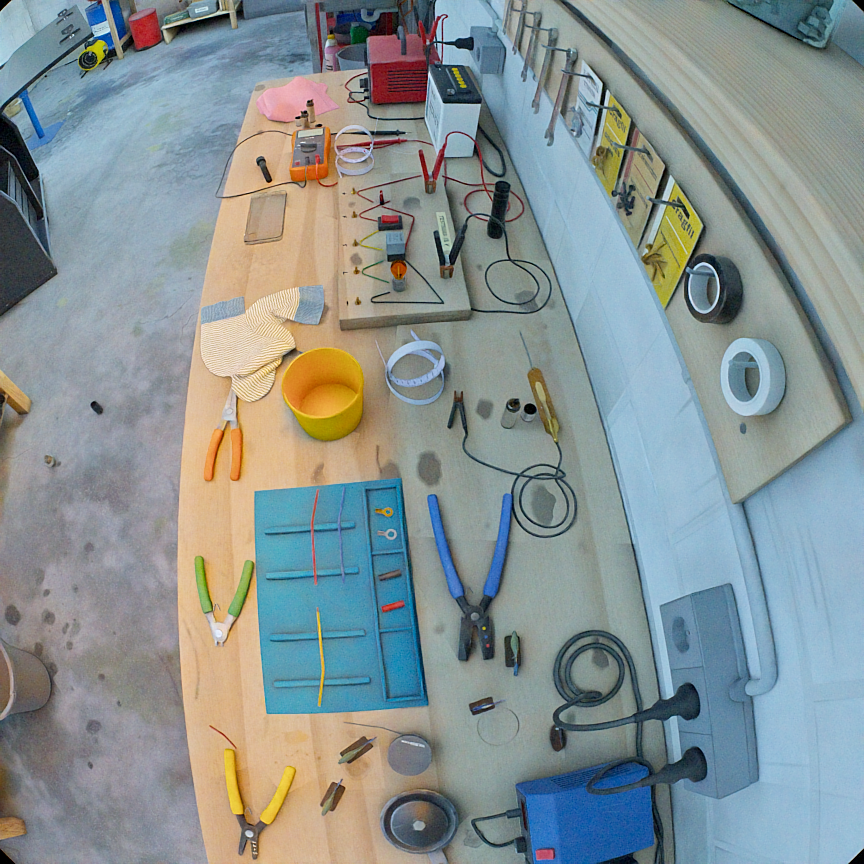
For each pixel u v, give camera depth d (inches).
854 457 11.21
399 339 32.03
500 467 28.59
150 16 122.72
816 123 4.20
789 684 13.50
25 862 36.23
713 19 5.77
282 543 26.21
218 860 18.32
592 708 22.96
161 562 59.58
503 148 41.70
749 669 16.04
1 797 40.70
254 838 19.00
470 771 21.53
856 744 9.49
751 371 14.38
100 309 77.08
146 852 41.82
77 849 39.80
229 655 23.58
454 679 23.63
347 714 22.66
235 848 18.80
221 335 31.80
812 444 11.76
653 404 23.75
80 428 67.19
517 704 23.10
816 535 12.92
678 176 16.39
